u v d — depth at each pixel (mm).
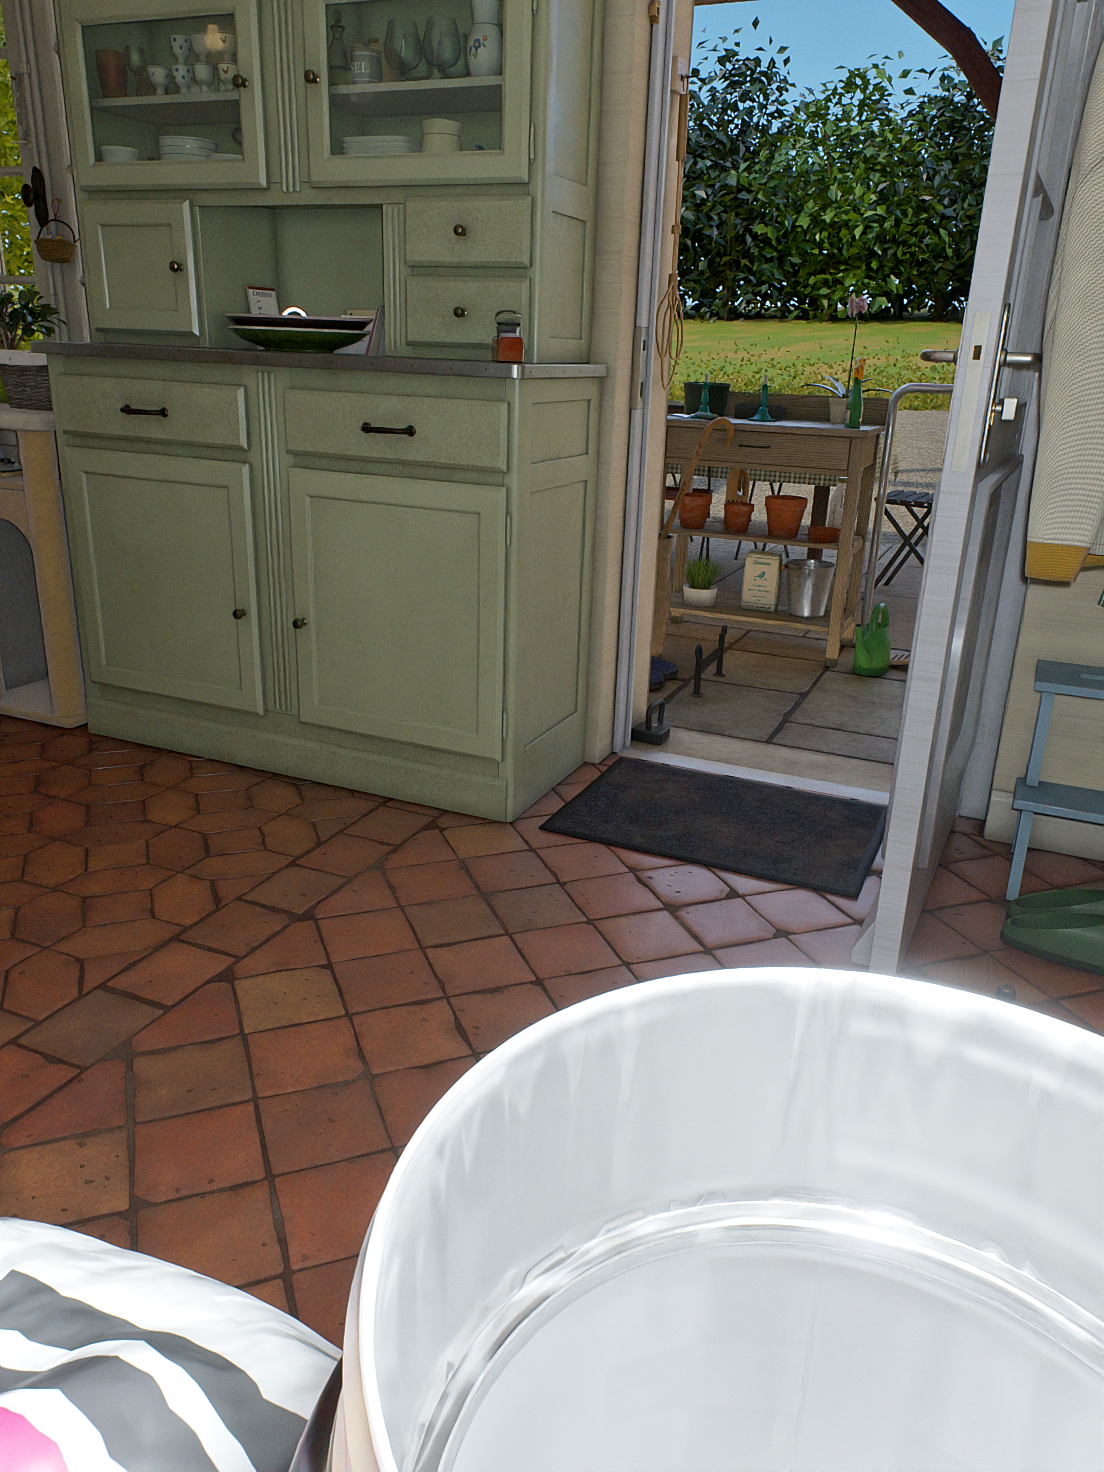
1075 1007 1896
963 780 2689
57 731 3020
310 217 2777
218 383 2515
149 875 2234
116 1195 1408
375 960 1957
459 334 2376
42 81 3186
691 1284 113
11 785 2648
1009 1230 98
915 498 4889
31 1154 1474
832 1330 115
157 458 2625
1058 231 2284
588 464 2613
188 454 2608
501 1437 107
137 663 2852
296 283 2847
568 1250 98
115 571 2790
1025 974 1992
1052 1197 95
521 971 1938
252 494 2561
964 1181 100
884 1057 99
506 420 2239
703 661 3537
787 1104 102
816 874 2327
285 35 2361
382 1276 68
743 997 98
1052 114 1809
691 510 4010
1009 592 2479
